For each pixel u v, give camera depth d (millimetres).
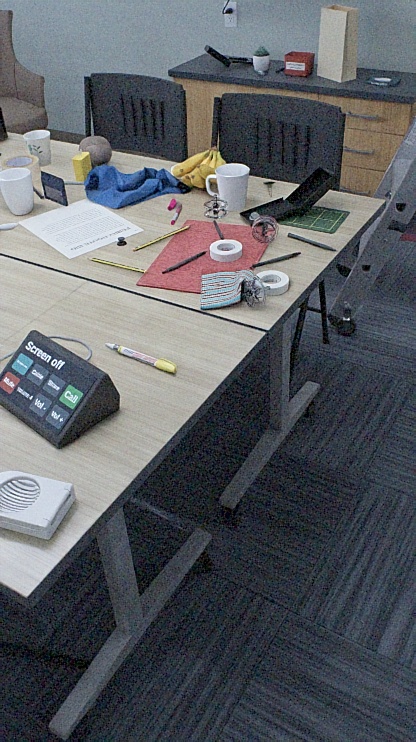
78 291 1496
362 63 3160
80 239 1695
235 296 1403
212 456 2108
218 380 1222
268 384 2376
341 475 2019
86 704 1407
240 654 1588
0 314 1436
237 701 1501
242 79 3132
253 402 2303
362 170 3093
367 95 2875
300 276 1500
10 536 964
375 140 2985
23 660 1603
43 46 4072
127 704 1508
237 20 3360
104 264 1588
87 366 1130
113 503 1006
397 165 2522
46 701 1522
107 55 3870
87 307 1441
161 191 1892
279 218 1732
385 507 1915
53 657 1376
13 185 1762
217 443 2153
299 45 3267
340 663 1559
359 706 1480
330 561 1781
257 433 2181
